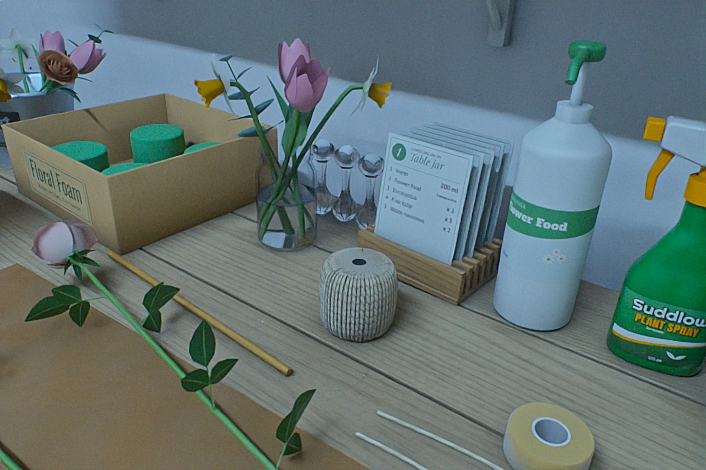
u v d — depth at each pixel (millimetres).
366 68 780
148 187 677
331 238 735
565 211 510
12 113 854
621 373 524
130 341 538
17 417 451
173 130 897
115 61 1124
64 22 1184
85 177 666
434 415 470
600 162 494
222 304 598
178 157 696
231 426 420
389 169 640
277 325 569
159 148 865
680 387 510
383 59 759
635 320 516
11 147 783
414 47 726
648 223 631
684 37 550
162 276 641
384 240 650
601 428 464
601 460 435
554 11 612
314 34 812
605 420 471
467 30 676
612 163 631
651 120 463
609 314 606
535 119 665
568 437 420
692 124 450
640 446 448
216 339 547
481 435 453
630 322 520
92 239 622
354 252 560
